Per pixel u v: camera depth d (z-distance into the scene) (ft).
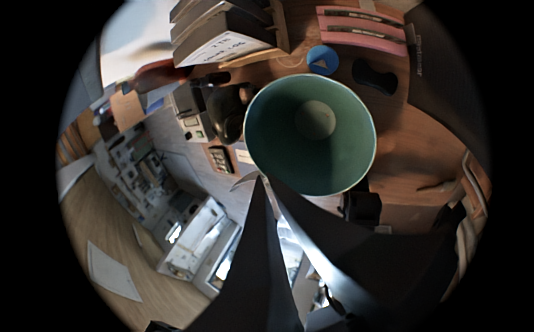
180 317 1.464
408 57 0.256
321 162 0.792
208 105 0.604
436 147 0.415
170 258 5.279
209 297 5.471
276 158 0.801
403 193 0.782
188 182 10.518
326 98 0.624
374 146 0.380
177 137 6.377
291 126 0.850
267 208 0.174
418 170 0.601
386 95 0.489
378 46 0.304
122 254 1.970
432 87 0.168
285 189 0.183
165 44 0.428
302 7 0.336
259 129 0.688
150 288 1.874
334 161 0.728
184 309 2.267
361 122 0.469
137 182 8.960
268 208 0.183
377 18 0.173
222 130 0.679
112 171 5.661
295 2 0.318
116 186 5.831
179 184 13.134
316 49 0.460
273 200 6.173
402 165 0.669
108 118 3.501
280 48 0.442
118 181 6.430
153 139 8.986
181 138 6.226
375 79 0.462
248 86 0.781
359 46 0.392
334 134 0.764
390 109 0.524
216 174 6.867
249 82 0.783
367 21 0.231
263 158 0.739
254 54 0.490
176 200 12.265
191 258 7.089
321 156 0.811
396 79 0.391
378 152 0.724
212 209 9.709
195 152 6.418
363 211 0.569
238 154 1.246
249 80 0.776
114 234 2.412
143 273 2.445
